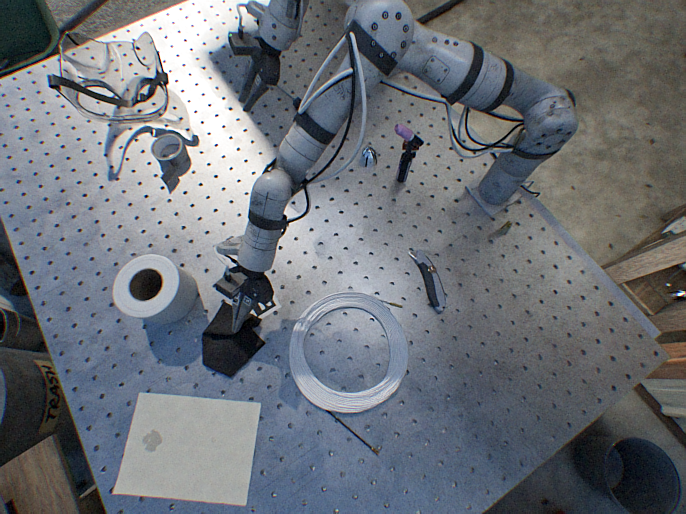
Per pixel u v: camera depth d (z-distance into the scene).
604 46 2.258
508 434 0.792
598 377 0.832
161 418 0.804
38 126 1.072
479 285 0.906
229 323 0.856
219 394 0.821
